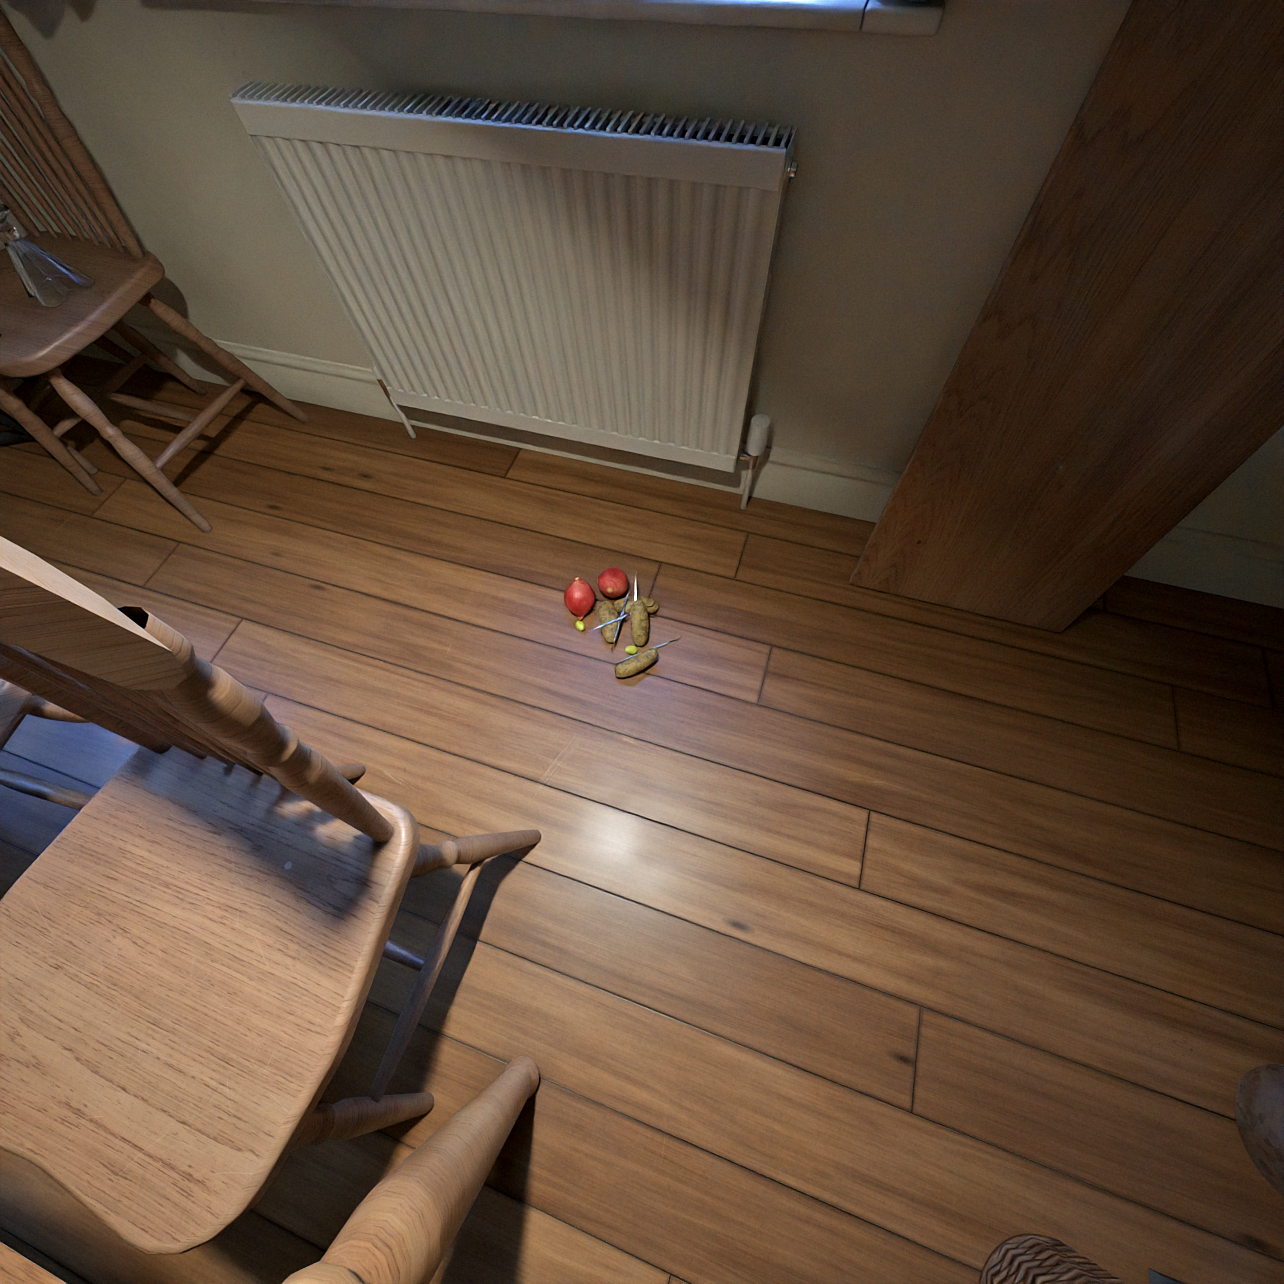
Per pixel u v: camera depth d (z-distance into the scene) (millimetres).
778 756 1025
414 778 1041
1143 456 810
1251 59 521
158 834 570
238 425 1517
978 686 1068
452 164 797
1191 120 560
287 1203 774
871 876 926
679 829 977
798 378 1016
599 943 901
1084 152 600
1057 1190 740
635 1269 726
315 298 1216
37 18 879
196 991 504
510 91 766
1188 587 1138
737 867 943
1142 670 1066
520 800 1013
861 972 864
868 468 1139
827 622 1148
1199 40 522
